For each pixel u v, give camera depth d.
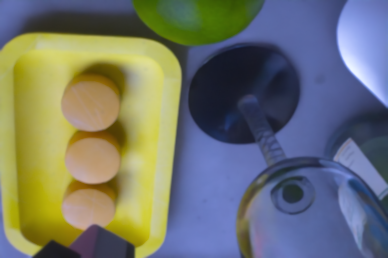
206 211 0.398
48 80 0.340
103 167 0.354
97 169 0.354
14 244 0.377
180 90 0.355
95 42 0.320
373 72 0.284
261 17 0.339
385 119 0.379
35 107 0.345
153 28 0.283
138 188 0.378
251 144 0.377
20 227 0.372
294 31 0.345
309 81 0.361
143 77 0.343
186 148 0.373
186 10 0.259
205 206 0.396
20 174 0.356
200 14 0.260
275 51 0.349
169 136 0.352
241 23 0.274
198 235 0.406
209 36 0.274
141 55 0.327
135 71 0.342
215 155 0.378
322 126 0.377
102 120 0.339
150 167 0.365
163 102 0.341
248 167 0.385
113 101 0.335
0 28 0.325
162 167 0.361
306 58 0.353
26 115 0.344
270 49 0.348
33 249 0.380
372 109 0.375
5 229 0.371
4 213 0.365
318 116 0.373
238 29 0.278
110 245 0.082
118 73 0.343
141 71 0.341
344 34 0.320
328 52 0.353
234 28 0.275
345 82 0.364
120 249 0.083
